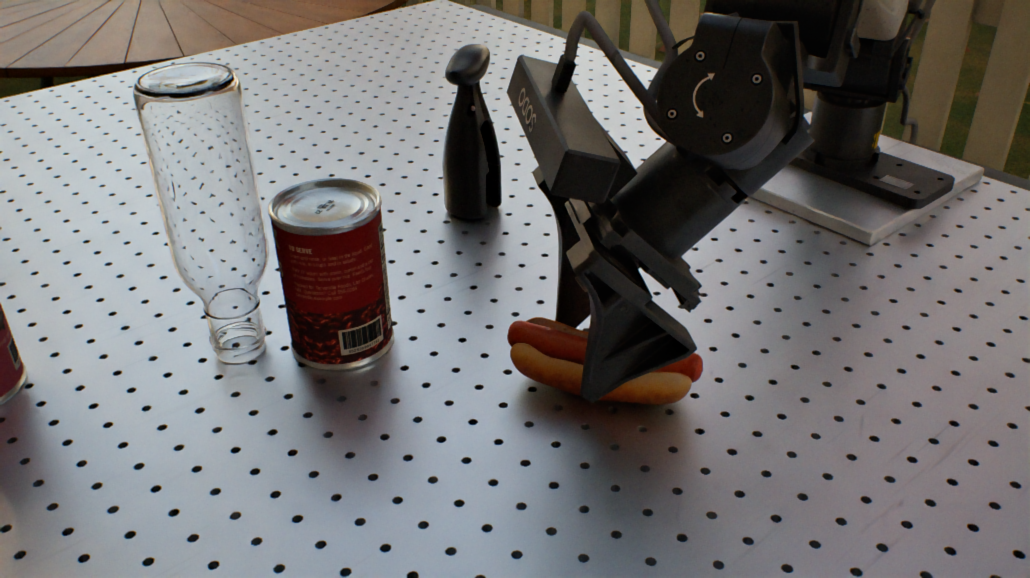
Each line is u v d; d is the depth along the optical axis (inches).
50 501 21.06
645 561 19.56
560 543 19.89
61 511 20.80
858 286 28.53
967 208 32.85
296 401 24.02
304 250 23.12
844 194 32.63
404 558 19.57
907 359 25.35
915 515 20.49
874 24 29.48
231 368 25.24
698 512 20.62
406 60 47.03
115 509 20.99
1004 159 69.71
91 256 30.46
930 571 19.17
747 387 24.37
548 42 49.35
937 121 72.33
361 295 24.16
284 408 23.79
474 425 23.17
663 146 21.16
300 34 50.90
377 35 50.64
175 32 70.70
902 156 35.31
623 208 21.08
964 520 20.35
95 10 76.07
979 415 23.34
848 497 20.97
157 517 20.62
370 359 25.29
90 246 31.03
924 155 35.37
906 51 31.38
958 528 20.16
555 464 21.96
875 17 29.29
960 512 20.56
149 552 19.77
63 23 73.00
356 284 23.90
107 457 22.28
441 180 35.13
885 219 31.03
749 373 24.87
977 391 24.15
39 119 40.67
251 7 76.45
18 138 39.00
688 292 21.52
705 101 17.74
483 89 43.40
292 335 25.23
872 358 25.40
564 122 18.70
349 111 41.18
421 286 28.73
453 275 29.44
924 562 19.37
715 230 31.63
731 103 17.53
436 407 23.77
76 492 21.30
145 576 19.22
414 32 51.05
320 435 22.90
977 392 24.11
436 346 26.03
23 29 71.72
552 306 27.72
